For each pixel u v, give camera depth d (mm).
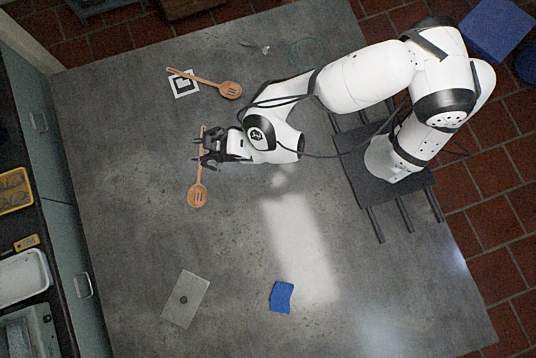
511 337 1905
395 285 1244
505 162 2102
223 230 1284
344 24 1453
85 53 2252
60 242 1318
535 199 2057
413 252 1267
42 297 1184
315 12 1465
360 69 649
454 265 1258
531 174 2087
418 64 644
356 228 1285
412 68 633
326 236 1279
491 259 1988
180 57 1424
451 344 1205
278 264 1259
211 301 1234
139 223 1290
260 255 1266
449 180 2080
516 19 1790
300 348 1203
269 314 1225
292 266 1258
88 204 1304
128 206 1302
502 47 1759
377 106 1380
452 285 1244
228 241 1276
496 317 1926
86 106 1382
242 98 1388
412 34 656
